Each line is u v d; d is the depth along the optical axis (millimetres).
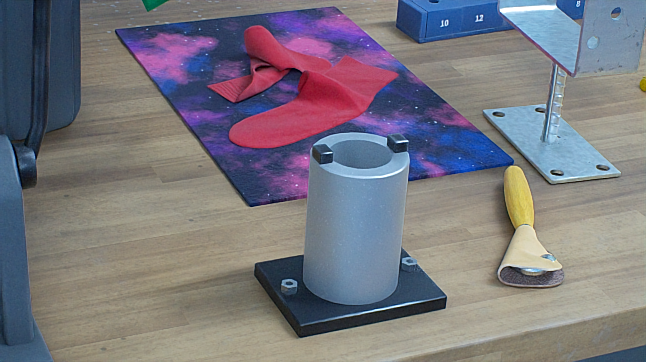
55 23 1218
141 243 1109
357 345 1003
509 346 1033
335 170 984
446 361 1013
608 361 1852
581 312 1059
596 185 1244
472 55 1491
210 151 1249
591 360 1890
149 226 1133
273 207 1173
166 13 1543
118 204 1162
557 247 1143
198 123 1297
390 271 1030
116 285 1053
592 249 1144
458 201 1202
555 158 1275
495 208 1195
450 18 1515
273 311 1035
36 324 975
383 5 1606
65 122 1272
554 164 1264
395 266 1035
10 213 918
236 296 1050
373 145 1029
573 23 1295
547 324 1042
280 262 1074
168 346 988
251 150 1255
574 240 1155
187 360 974
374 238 1004
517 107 1368
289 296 1032
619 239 1161
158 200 1172
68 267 1071
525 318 1047
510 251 1095
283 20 1536
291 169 1228
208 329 1009
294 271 1063
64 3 1216
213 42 1470
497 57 1490
